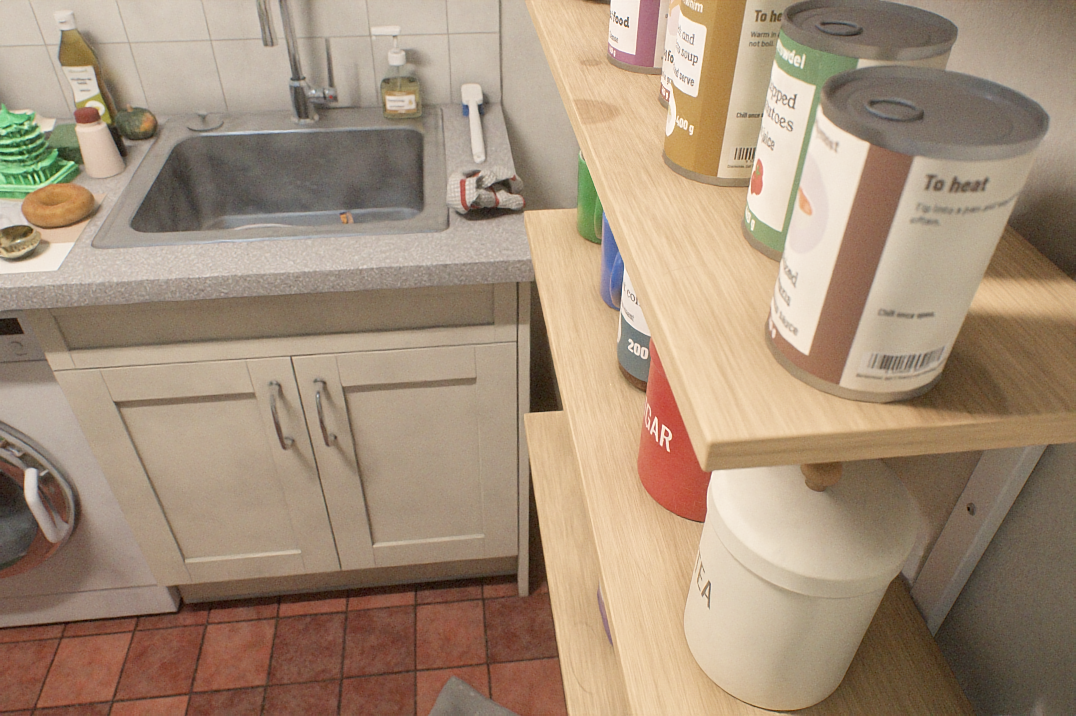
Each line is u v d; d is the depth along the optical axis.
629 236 0.412
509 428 1.432
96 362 1.240
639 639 0.517
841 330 0.298
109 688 1.590
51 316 1.178
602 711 0.827
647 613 0.533
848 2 0.375
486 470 1.495
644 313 0.382
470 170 1.238
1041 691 0.444
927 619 0.531
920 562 0.557
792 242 0.308
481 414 1.403
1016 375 0.326
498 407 1.397
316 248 1.180
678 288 0.374
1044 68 0.412
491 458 1.476
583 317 0.796
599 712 0.826
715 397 0.314
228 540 1.548
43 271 1.124
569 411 0.688
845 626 0.425
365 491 1.505
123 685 1.595
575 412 0.687
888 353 0.297
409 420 1.403
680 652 0.510
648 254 0.398
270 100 1.582
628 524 0.591
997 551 0.474
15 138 1.255
